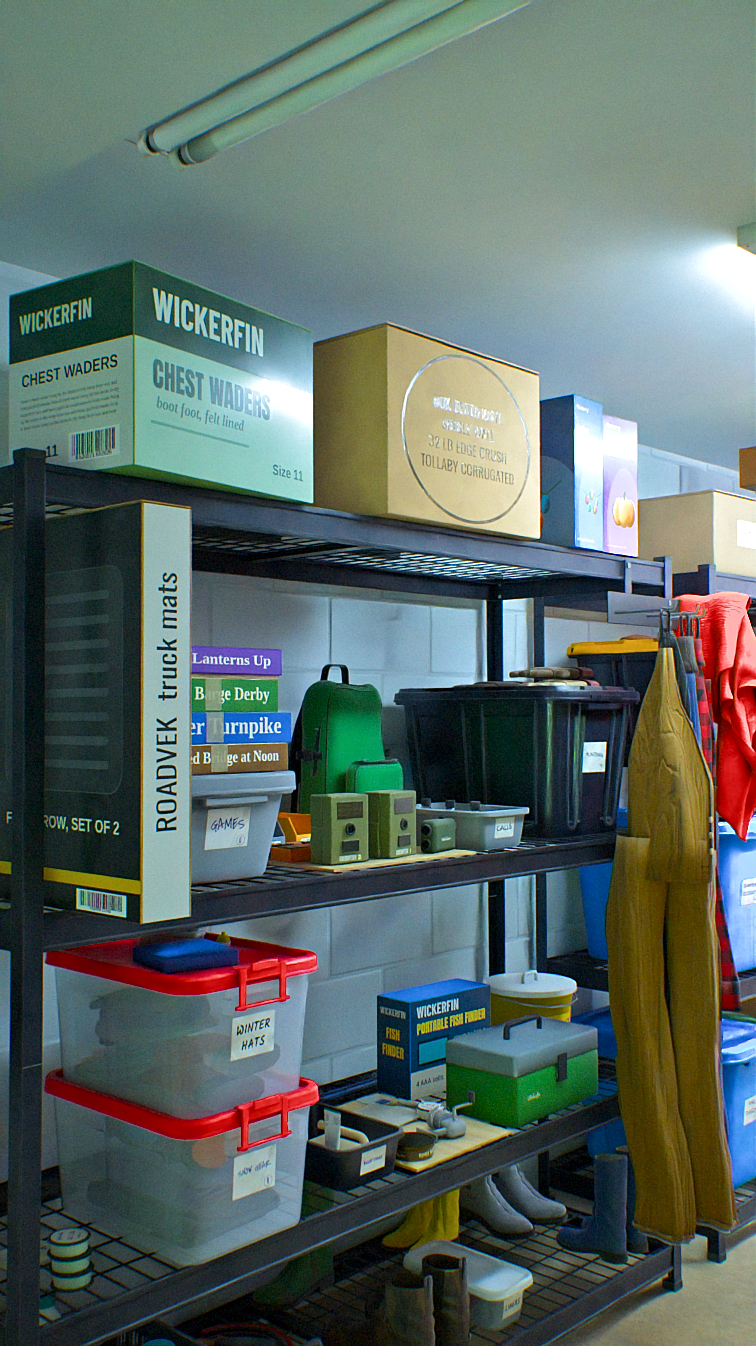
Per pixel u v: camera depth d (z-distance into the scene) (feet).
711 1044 9.862
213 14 5.146
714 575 11.749
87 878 6.489
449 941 12.135
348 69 5.762
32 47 5.400
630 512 10.681
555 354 11.122
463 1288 9.067
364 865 8.357
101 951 8.176
